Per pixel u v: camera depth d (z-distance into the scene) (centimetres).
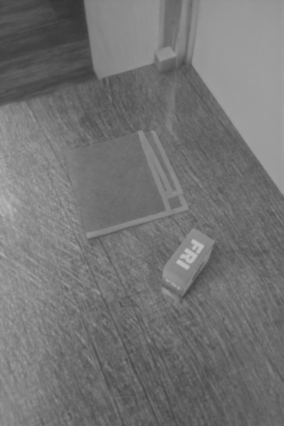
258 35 48.9
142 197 55.3
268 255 52.1
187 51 66.5
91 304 49.1
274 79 49.0
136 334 47.4
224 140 61.3
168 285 48.4
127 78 67.7
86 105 64.8
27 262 51.8
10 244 53.0
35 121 63.2
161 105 64.7
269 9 45.3
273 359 46.0
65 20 200.4
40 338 47.2
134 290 49.9
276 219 54.7
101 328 47.7
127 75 68.0
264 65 49.9
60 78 181.0
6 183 57.6
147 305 49.0
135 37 102.4
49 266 51.5
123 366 45.7
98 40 155.3
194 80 67.4
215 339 47.1
